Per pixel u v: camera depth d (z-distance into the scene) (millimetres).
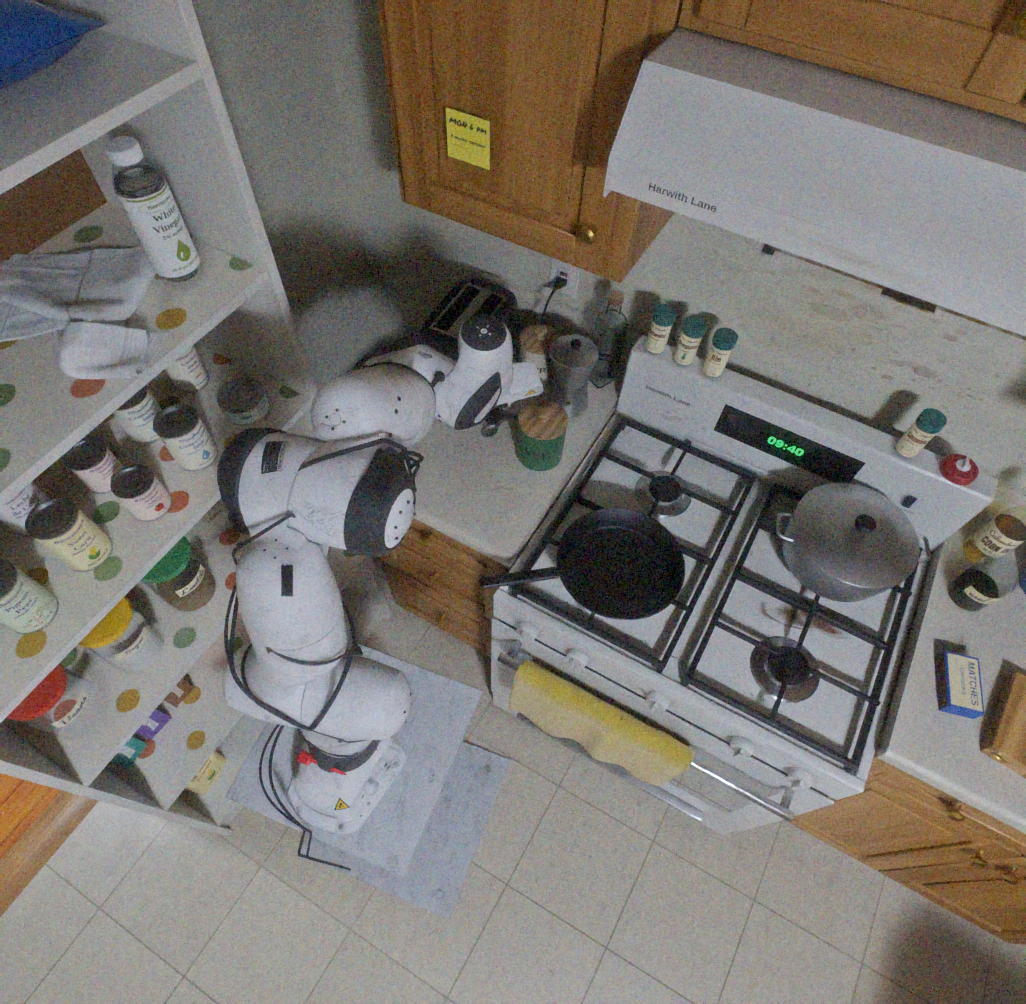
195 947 1734
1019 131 685
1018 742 1141
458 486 1441
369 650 1285
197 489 1154
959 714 1194
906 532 1277
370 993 1692
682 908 1811
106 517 1120
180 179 950
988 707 1209
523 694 1492
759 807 1487
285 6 1262
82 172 1043
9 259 997
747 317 1383
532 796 1957
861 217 708
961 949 1770
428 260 1741
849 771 1185
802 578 1312
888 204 695
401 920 1781
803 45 721
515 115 961
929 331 1207
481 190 1104
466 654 2184
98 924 1755
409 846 1105
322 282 1742
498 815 1927
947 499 1297
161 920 1764
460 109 999
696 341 1342
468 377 1017
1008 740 1143
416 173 1134
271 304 1085
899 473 1309
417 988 1701
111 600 1041
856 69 729
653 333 1376
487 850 1877
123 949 1727
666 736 1343
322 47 1385
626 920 1793
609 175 809
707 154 748
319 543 721
